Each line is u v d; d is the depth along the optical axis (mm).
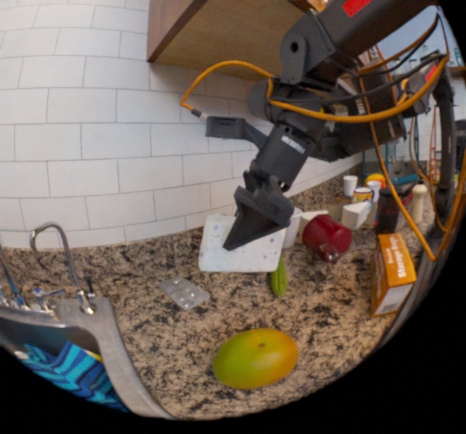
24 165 289
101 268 335
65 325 171
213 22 280
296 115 193
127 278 359
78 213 337
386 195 324
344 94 237
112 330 192
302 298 248
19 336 96
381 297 116
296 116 192
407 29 671
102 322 208
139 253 380
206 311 262
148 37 415
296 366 91
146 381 94
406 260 133
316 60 158
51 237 301
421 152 738
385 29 95
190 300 292
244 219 188
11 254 235
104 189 369
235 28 297
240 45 359
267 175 211
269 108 234
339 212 613
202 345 177
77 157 346
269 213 153
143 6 423
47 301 195
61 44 329
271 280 309
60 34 326
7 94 271
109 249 349
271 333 129
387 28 93
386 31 97
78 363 102
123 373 101
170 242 417
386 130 172
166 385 90
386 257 179
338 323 145
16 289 165
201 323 231
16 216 267
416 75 142
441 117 159
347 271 275
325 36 141
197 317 247
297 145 190
